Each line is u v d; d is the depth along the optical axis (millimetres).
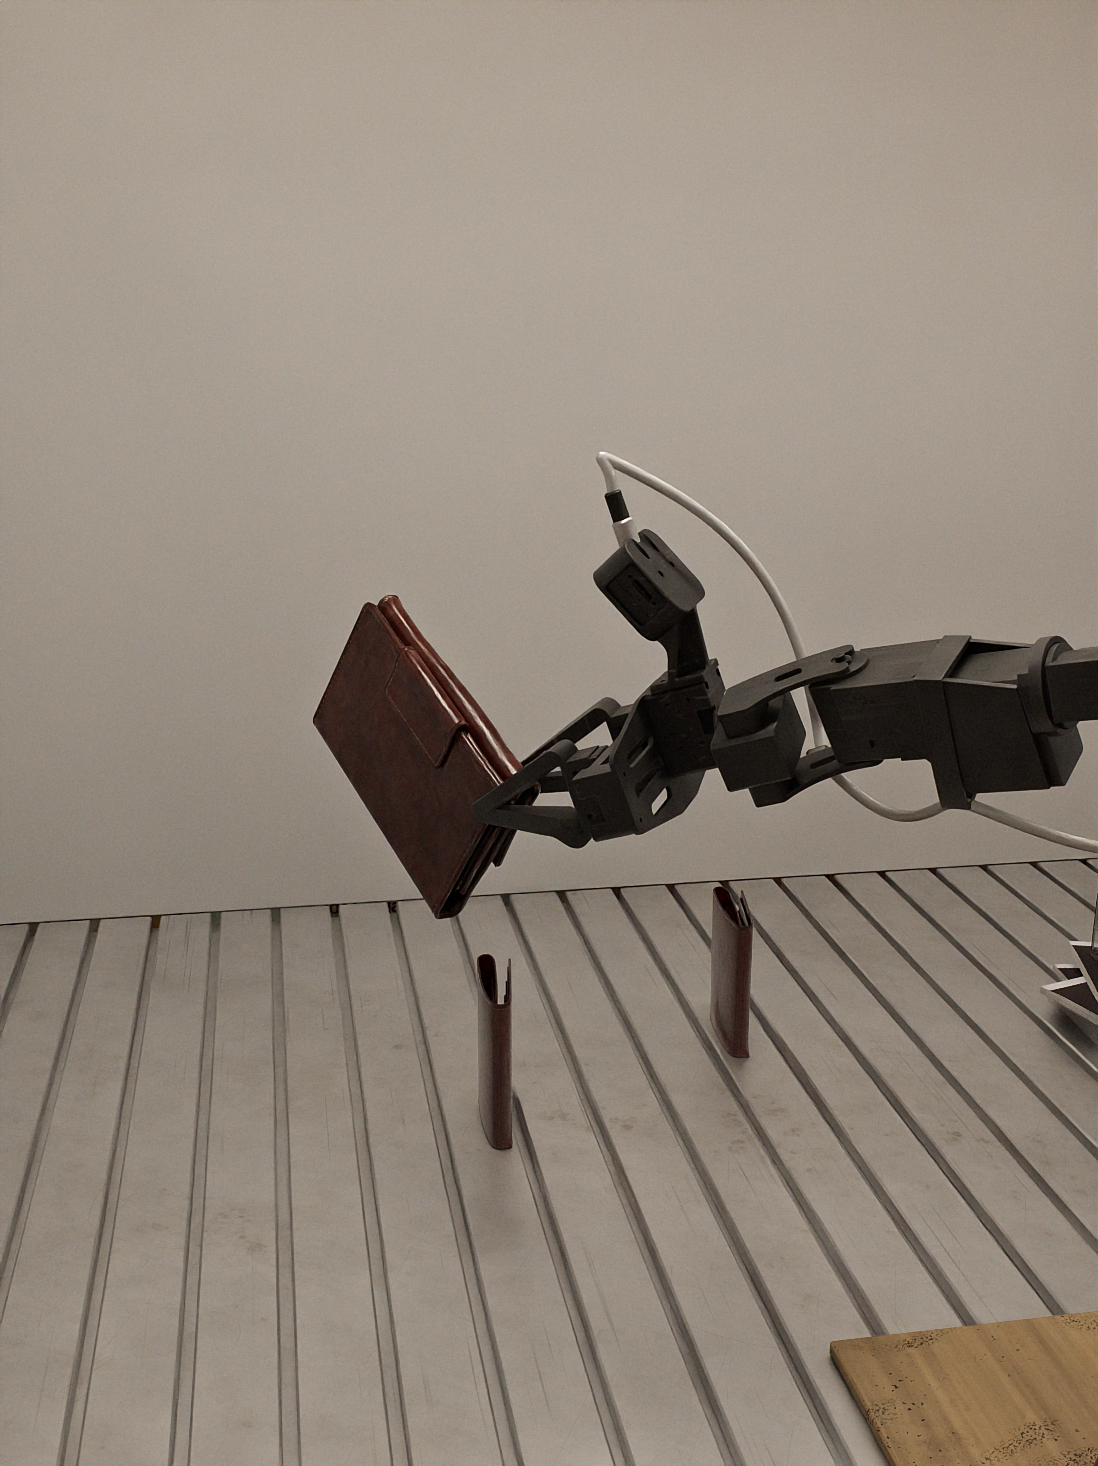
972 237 1421
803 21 1344
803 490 1458
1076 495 1508
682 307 1392
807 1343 874
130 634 1386
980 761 737
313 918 1456
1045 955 1385
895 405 1451
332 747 975
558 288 1369
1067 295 1452
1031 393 1471
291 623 1408
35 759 1402
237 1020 1253
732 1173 1041
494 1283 925
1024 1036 1234
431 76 1304
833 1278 931
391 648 923
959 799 755
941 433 1467
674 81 1339
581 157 1342
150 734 1414
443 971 1345
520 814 833
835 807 1554
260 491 1372
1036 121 1402
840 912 1478
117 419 1335
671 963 1364
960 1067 1185
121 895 1450
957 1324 891
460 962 1363
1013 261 1434
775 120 1362
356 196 1319
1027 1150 1071
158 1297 910
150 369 1328
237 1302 906
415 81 1303
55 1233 971
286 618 1406
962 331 1443
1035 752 718
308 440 1367
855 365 1434
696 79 1342
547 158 1338
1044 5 1376
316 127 1299
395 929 1463
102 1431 804
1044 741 716
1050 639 709
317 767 1449
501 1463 783
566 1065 1184
